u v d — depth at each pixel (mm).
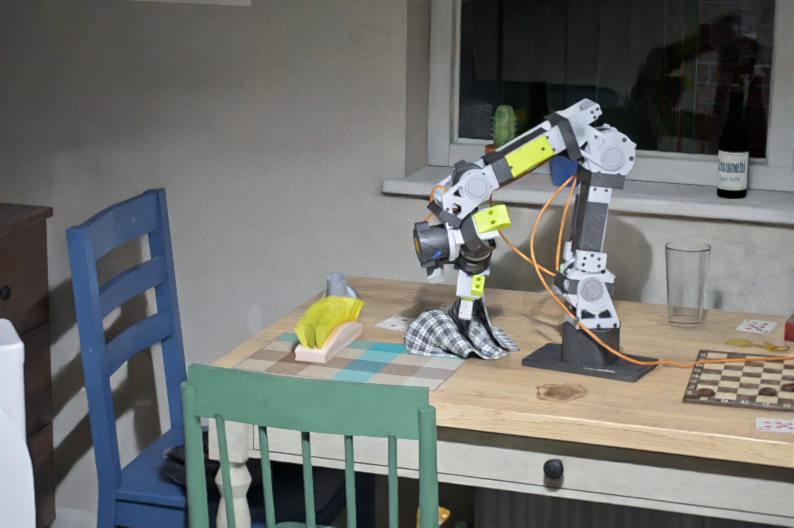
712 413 2917
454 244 3035
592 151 3040
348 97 3859
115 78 4024
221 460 2748
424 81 3928
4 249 3956
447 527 4006
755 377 3085
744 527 3685
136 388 4180
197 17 3929
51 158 4119
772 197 3696
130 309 4139
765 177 3766
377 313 3488
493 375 3103
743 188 3671
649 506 2919
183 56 3960
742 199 3672
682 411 2925
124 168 4065
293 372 3102
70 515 4298
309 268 3975
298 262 3980
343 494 3442
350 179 3899
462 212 3022
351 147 3882
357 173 3890
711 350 3241
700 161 3805
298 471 3515
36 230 4082
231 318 4063
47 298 4158
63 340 4214
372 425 2650
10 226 3948
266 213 3979
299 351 3164
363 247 3924
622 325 3427
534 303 3577
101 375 3360
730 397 2974
